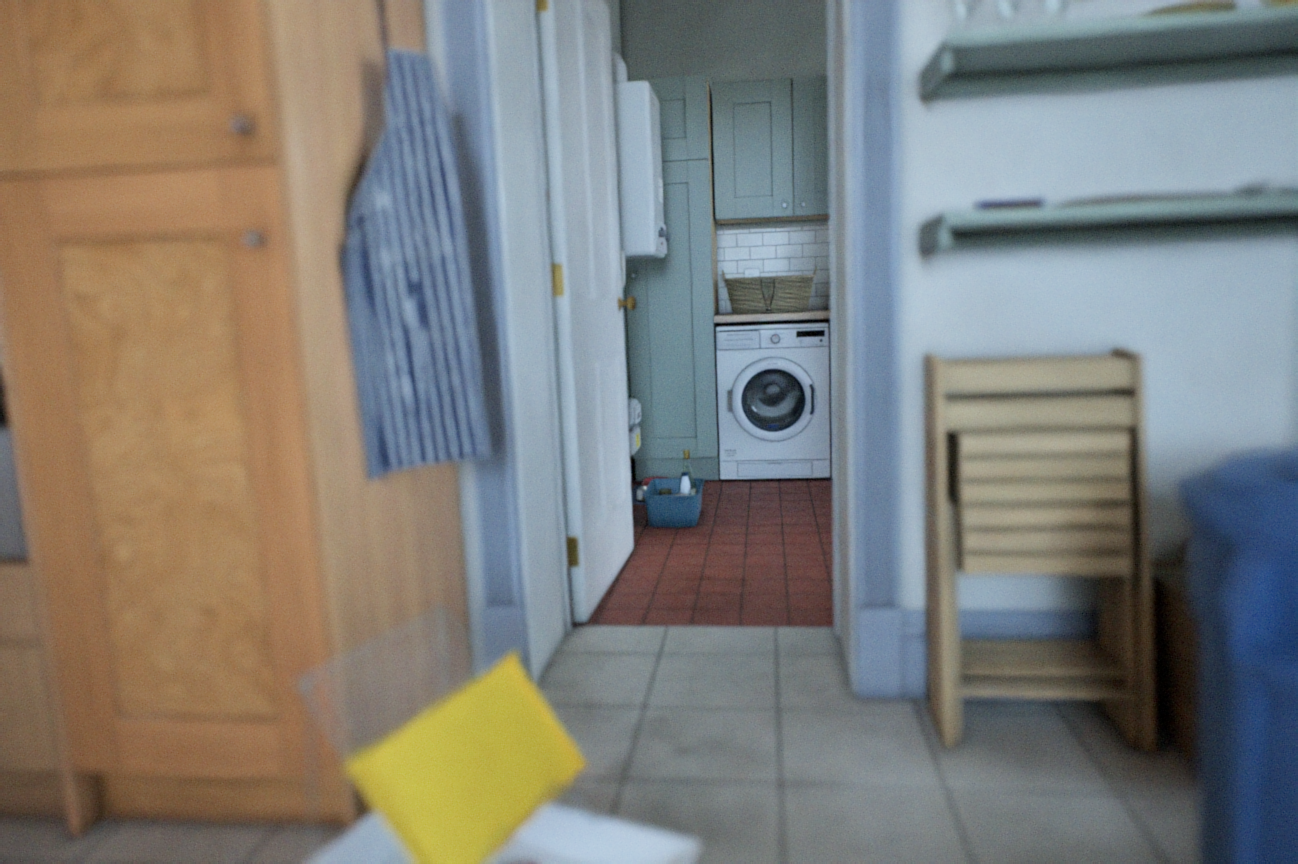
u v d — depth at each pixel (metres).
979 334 2.064
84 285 1.579
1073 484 1.890
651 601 2.973
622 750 1.996
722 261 5.194
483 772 1.431
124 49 1.506
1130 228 1.973
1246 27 1.677
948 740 1.940
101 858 1.680
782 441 4.755
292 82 1.505
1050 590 2.134
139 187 1.532
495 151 2.135
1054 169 1.992
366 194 1.729
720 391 4.755
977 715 2.093
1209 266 1.984
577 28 2.844
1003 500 1.908
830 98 2.376
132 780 1.791
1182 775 1.810
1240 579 1.093
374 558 1.773
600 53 3.184
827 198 4.760
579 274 2.819
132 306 1.574
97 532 1.650
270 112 1.484
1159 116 1.950
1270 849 1.147
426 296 1.816
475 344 1.862
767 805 1.759
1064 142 1.981
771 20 4.971
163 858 1.671
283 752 1.665
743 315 4.627
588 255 2.946
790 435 4.703
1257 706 1.135
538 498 2.422
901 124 2.016
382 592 1.806
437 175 1.800
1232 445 2.035
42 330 1.594
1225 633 1.167
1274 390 2.007
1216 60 1.903
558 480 2.627
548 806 1.617
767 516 4.040
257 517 1.599
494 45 2.115
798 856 1.597
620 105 3.694
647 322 4.726
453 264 1.818
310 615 1.615
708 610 2.862
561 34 2.597
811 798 1.778
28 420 1.624
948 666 1.942
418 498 2.001
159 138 1.514
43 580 1.673
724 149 4.786
